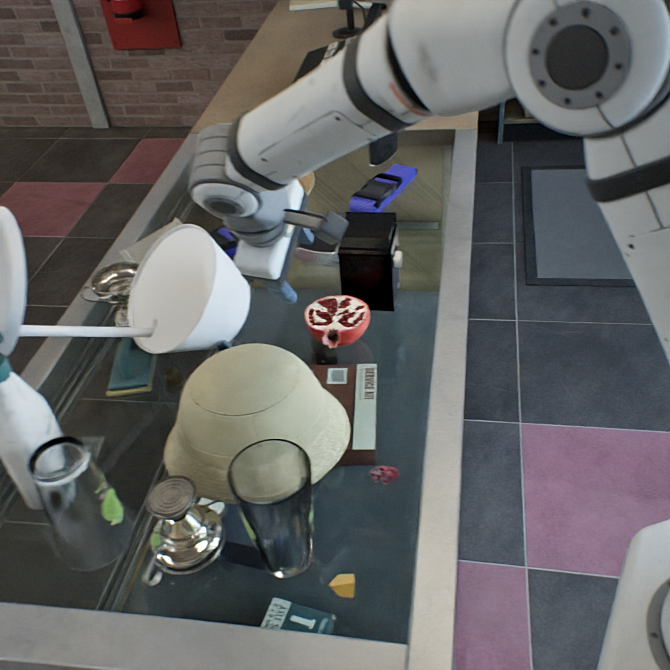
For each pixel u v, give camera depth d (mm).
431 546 852
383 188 1432
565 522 1980
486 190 3336
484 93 476
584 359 2446
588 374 2391
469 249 1302
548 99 433
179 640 795
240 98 1921
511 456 2165
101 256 3219
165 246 1134
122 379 1100
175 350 1063
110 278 1219
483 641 1756
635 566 744
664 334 501
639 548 759
